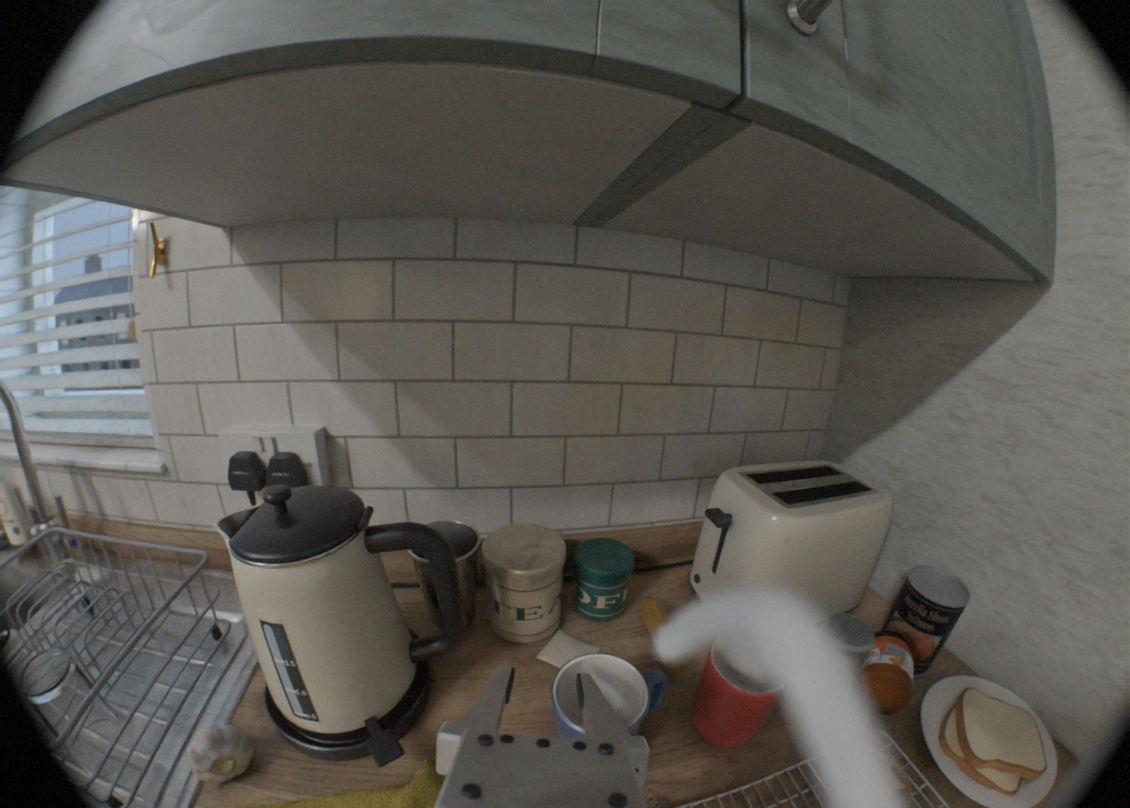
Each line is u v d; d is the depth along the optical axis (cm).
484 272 43.7
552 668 38.1
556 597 42.2
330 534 24.4
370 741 23.5
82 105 6.3
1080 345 22.8
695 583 50.1
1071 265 22.5
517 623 40.4
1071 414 24.1
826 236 33.9
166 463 38.8
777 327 54.8
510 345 46.8
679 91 14.2
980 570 33.8
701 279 50.0
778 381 57.4
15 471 28.5
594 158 23.0
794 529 37.1
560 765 10.2
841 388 60.1
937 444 42.0
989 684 26.7
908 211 21.6
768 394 57.6
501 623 41.1
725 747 28.5
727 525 41.8
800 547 37.4
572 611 47.4
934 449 42.5
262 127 14.7
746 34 12.9
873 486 44.7
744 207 29.8
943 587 33.3
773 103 14.0
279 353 40.1
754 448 59.8
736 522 42.4
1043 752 15.2
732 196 27.5
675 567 57.6
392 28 10.1
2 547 22.9
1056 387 25.9
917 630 32.4
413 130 18.3
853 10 13.8
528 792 8.6
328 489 30.3
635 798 8.6
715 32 12.5
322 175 23.7
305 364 41.3
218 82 9.9
